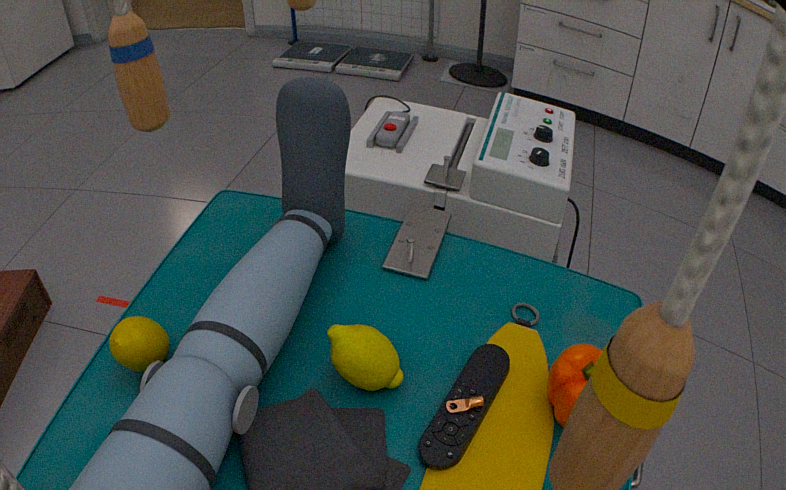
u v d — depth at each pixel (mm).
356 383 634
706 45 1362
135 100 331
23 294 1514
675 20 1349
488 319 700
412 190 849
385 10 2218
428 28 2230
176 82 2357
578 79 1814
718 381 1388
